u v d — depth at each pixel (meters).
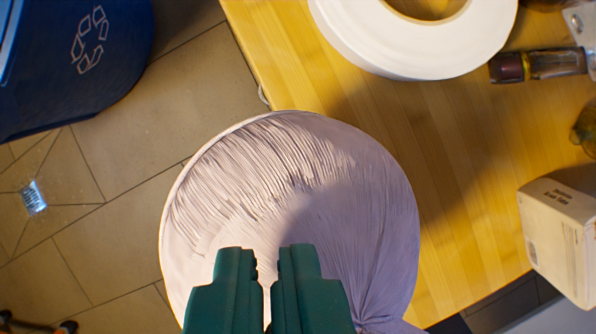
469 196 0.316
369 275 0.142
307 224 0.138
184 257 0.147
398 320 0.153
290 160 0.148
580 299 0.234
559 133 0.305
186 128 1.098
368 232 0.144
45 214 1.148
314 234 0.137
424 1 0.283
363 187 0.149
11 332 1.264
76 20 0.581
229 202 0.143
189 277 0.144
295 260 0.100
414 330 0.152
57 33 0.533
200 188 0.155
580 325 0.355
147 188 1.132
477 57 0.240
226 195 0.144
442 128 0.304
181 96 1.079
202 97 1.081
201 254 0.143
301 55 0.292
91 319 1.233
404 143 0.306
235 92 1.079
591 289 0.224
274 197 0.141
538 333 0.353
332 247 0.138
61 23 0.534
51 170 1.117
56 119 0.775
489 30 0.237
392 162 0.171
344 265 0.138
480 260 0.328
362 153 0.158
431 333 0.688
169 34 1.041
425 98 0.299
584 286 0.224
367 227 0.144
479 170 0.311
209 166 0.161
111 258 1.180
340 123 0.177
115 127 1.093
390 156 0.175
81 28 0.609
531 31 0.287
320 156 0.150
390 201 0.155
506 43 0.289
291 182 0.143
